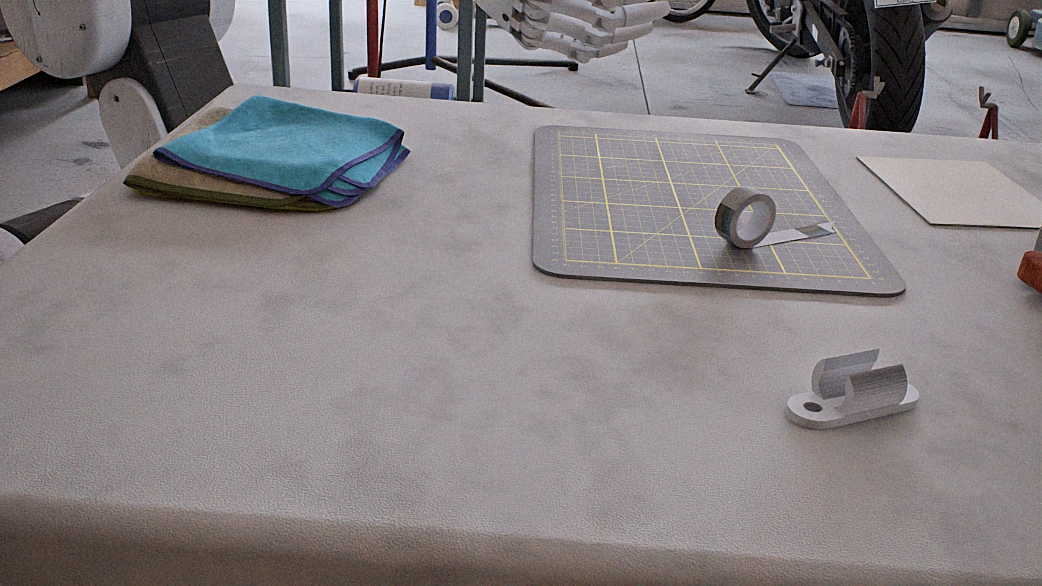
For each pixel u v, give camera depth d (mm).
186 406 424
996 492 403
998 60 4902
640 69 4273
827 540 370
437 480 388
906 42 2958
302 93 878
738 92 3997
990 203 718
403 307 519
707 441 423
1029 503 397
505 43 4570
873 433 437
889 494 398
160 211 616
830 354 501
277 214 623
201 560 361
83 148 2911
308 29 4566
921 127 3679
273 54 2093
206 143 661
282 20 2066
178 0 1047
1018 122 3837
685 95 3906
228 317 498
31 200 2532
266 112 727
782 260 599
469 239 606
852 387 432
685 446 419
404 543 358
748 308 542
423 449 406
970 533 378
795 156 790
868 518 383
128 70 1032
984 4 5516
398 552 358
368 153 690
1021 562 364
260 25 4577
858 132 872
